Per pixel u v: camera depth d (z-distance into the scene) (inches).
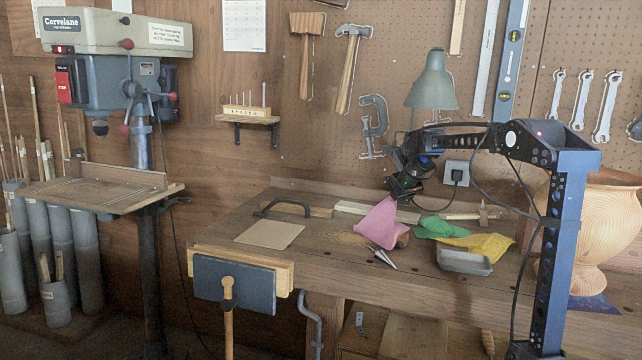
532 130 25.67
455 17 54.62
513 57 53.05
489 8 53.13
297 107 65.42
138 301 88.67
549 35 52.33
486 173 58.80
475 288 39.73
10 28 80.93
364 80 61.06
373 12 58.34
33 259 90.82
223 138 72.17
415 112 59.86
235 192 74.11
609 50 50.73
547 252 25.00
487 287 40.01
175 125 74.68
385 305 41.48
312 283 43.58
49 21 50.18
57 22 49.83
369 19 58.74
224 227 51.50
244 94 68.83
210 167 74.50
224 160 73.20
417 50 57.72
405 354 44.44
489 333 47.68
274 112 67.90
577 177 23.54
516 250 48.49
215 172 74.42
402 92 59.75
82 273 84.09
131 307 89.81
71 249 85.83
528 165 56.80
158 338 73.40
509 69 53.53
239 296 43.76
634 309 37.32
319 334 45.94
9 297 84.63
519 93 55.00
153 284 70.36
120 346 80.69
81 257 83.09
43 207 85.15
